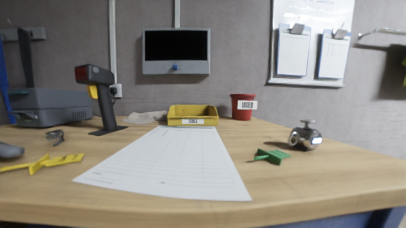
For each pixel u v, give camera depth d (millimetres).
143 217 83
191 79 600
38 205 79
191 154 183
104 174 121
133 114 509
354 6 552
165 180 119
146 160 159
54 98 327
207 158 169
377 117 679
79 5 512
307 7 537
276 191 99
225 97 621
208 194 99
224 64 591
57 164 128
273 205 86
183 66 545
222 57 585
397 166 123
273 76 595
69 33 533
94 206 82
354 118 673
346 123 676
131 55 567
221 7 541
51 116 319
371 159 142
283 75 596
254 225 89
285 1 530
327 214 91
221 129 343
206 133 301
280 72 576
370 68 618
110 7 508
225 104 627
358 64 611
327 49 559
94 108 606
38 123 297
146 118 472
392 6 556
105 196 92
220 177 123
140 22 541
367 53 601
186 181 118
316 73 599
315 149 185
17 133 254
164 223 85
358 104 657
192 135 284
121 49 560
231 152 189
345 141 700
